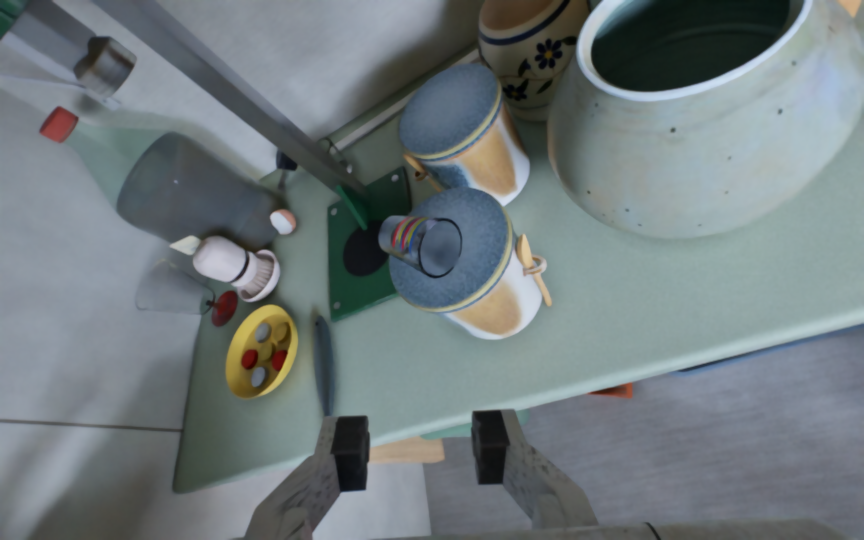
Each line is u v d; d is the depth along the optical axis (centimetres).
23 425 47.4
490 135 39.0
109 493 52.1
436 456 112.8
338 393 49.6
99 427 53.8
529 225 45.2
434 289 32.4
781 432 83.4
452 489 112.5
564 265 41.3
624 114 24.7
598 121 26.2
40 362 50.9
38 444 47.9
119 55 29.0
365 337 50.9
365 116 70.5
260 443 52.9
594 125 26.6
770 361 88.7
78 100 61.8
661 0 30.6
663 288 35.8
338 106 69.7
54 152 61.7
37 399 49.4
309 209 68.1
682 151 23.7
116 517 51.8
